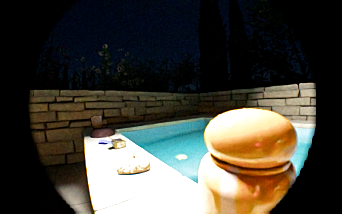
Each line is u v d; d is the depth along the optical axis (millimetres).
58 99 1377
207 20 5579
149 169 407
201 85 5740
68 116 1445
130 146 643
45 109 1281
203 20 5657
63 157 1384
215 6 5543
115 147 594
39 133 1225
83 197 867
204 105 2758
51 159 1291
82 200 828
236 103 2227
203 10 5638
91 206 783
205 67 5589
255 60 5096
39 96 1237
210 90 5486
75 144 1480
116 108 1865
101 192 282
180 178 351
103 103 1704
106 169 401
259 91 1863
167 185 319
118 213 220
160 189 303
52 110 1339
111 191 289
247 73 5904
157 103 2227
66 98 1432
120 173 369
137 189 302
